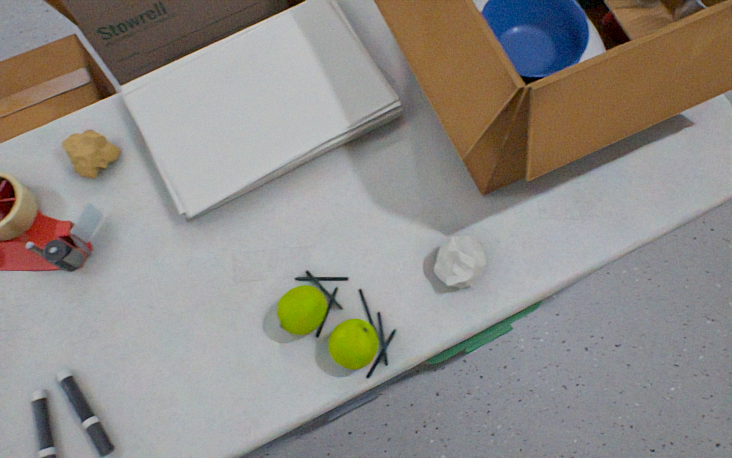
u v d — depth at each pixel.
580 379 1.626
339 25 1.058
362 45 1.046
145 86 1.026
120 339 0.932
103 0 1.193
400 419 1.600
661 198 0.992
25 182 1.013
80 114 1.051
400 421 1.599
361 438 1.587
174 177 0.975
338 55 1.040
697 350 1.646
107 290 0.956
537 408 1.605
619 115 0.792
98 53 1.308
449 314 0.938
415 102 1.050
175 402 0.903
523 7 0.954
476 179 0.989
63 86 1.609
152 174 1.015
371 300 0.946
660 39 0.719
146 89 1.024
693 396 1.609
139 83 1.028
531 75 0.880
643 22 0.969
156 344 0.929
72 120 1.048
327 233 0.980
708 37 0.751
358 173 1.011
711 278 1.705
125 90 1.024
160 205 0.998
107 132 1.040
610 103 0.767
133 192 1.006
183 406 0.901
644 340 1.655
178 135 0.997
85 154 0.977
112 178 1.014
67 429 0.893
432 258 0.965
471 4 0.734
